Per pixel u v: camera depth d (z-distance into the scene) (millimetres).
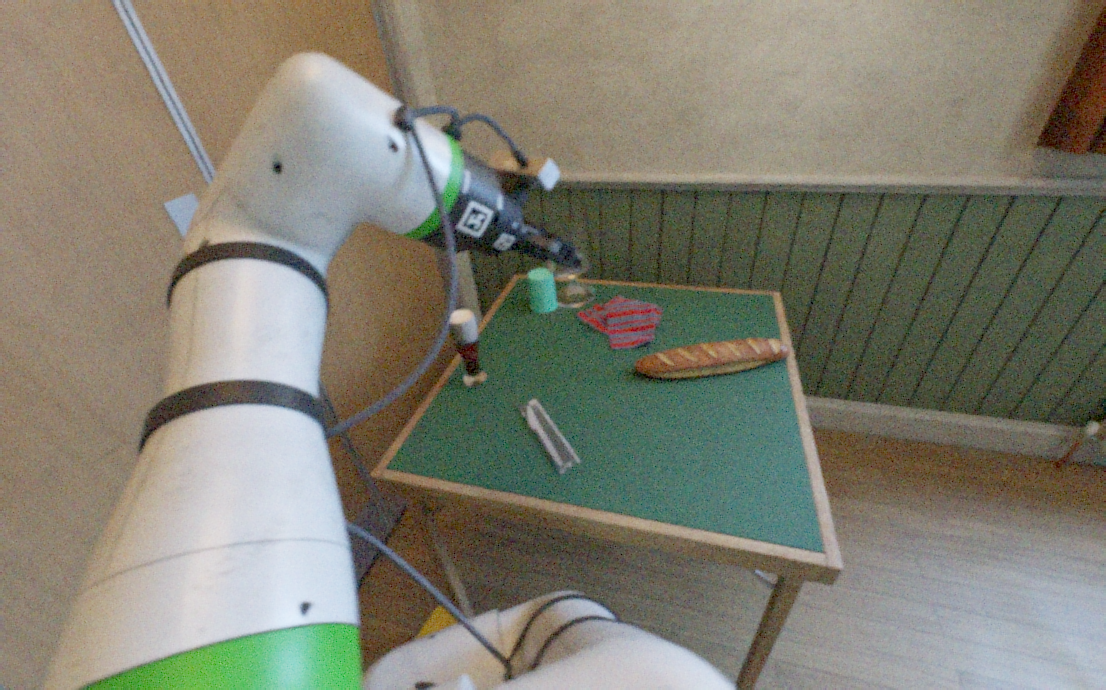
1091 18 945
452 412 923
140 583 194
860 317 1438
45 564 642
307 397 301
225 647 186
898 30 1032
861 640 1146
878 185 1196
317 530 243
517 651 468
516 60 1271
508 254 1641
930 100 1089
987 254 1244
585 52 1217
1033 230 1184
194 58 767
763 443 805
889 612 1193
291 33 941
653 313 1112
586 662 212
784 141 1217
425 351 1551
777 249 1382
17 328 593
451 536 1455
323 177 332
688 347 964
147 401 747
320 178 332
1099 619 1148
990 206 1178
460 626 549
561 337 1110
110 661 176
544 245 495
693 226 1409
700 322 1121
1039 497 1426
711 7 1094
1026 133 1079
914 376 1508
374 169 345
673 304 1197
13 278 585
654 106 1249
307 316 345
